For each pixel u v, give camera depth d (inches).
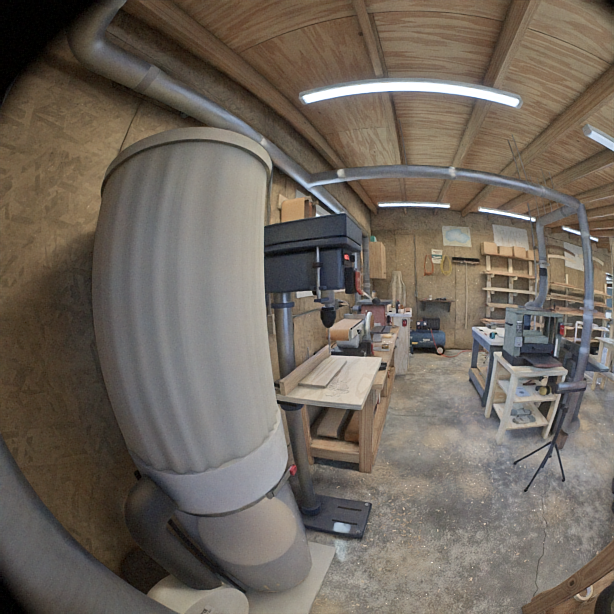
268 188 46.77
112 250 8.30
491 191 89.90
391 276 191.77
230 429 14.90
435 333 178.55
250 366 16.88
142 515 8.08
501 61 10.30
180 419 12.05
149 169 7.80
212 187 11.34
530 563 20.12
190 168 9.58
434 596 21.37
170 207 9.62
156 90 7.65
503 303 168.83
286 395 30.57
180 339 11.80
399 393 118.64
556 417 63.24
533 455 56.46
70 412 9.75
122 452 16.18
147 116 10.74
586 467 38.68
